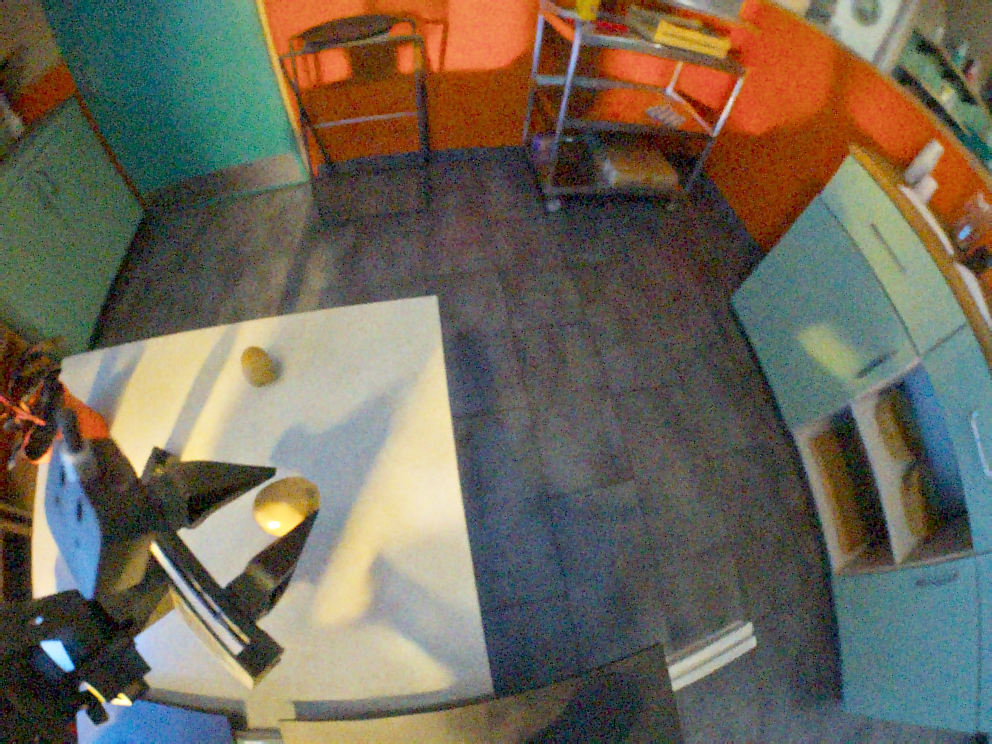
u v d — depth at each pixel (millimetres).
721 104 1584
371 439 400
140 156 1245
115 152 1157
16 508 655
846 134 939
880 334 733
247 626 138
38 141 667
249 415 402
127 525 80
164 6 712
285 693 266
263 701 257
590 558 1014
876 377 757
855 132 893
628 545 1033
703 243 1671
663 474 1140
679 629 909
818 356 977
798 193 1283
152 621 121
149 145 1221
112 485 83
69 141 855
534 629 914
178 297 1362
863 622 686
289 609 309
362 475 381
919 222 538
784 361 1132
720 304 1492
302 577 326
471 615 323
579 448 1171
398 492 376
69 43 571
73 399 310
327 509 362
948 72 864
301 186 1711
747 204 1619
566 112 1282
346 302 1382
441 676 293
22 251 715
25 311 759
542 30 1214
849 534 924
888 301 692
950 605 382
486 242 1559
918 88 1138
